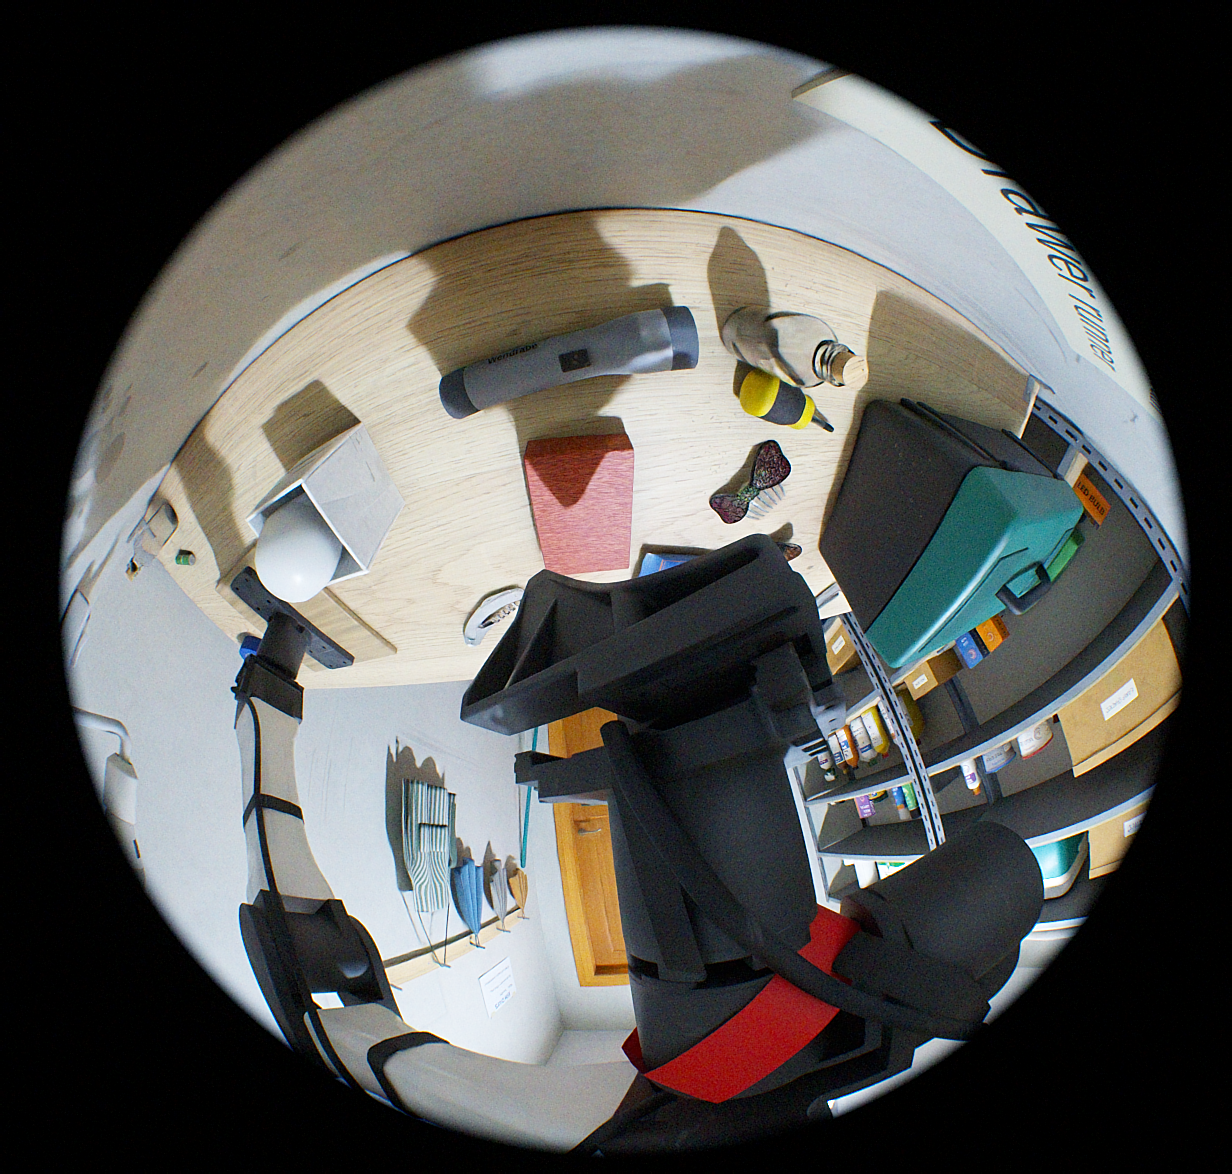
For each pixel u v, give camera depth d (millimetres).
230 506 141
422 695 947
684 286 128
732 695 80
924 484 150
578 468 190
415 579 268
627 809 60
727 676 70
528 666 93
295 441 137
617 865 67
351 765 530
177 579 148
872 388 177
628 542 243
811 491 257
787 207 64
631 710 74
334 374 118
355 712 606
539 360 132
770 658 56
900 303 114
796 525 288
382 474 177
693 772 63
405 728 803
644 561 284
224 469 115
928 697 966
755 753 58
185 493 98
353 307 92
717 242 104
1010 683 533
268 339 69
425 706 948
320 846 324
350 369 121
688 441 211
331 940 53
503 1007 448
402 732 782
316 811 363
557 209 83
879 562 217
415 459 183
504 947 731
